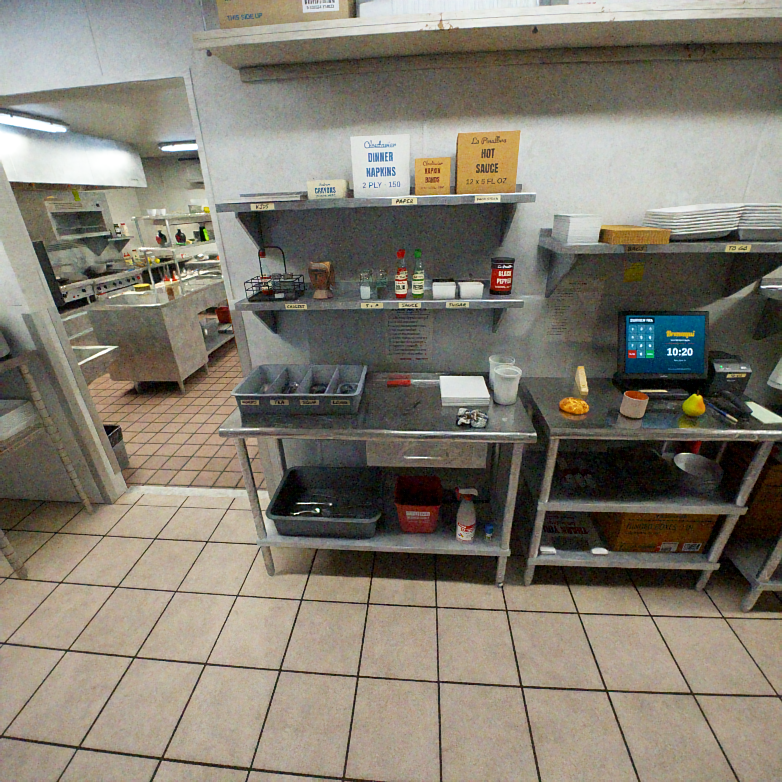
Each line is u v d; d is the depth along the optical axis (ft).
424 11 3.679
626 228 4.288
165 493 8.130
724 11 3.265
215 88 4.639
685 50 4.072
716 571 6.015
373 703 4.573
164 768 4.039
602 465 5.840
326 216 5.183
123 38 4.477
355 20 3.513
